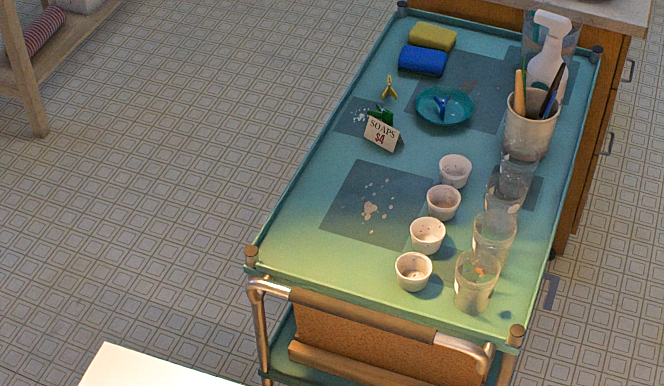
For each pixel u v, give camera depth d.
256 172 2.910
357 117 1.782
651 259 2.621
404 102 1.816
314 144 1.700
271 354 1.788
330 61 3.340
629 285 2.551
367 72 1.889
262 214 2.775
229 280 2.585
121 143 3.021
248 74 3.288
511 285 1.471
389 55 1.933
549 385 2.311
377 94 1.835
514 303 1.443
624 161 2.937
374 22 3.527
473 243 1.470
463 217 1.584
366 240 1.547
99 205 2.808
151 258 2.647
